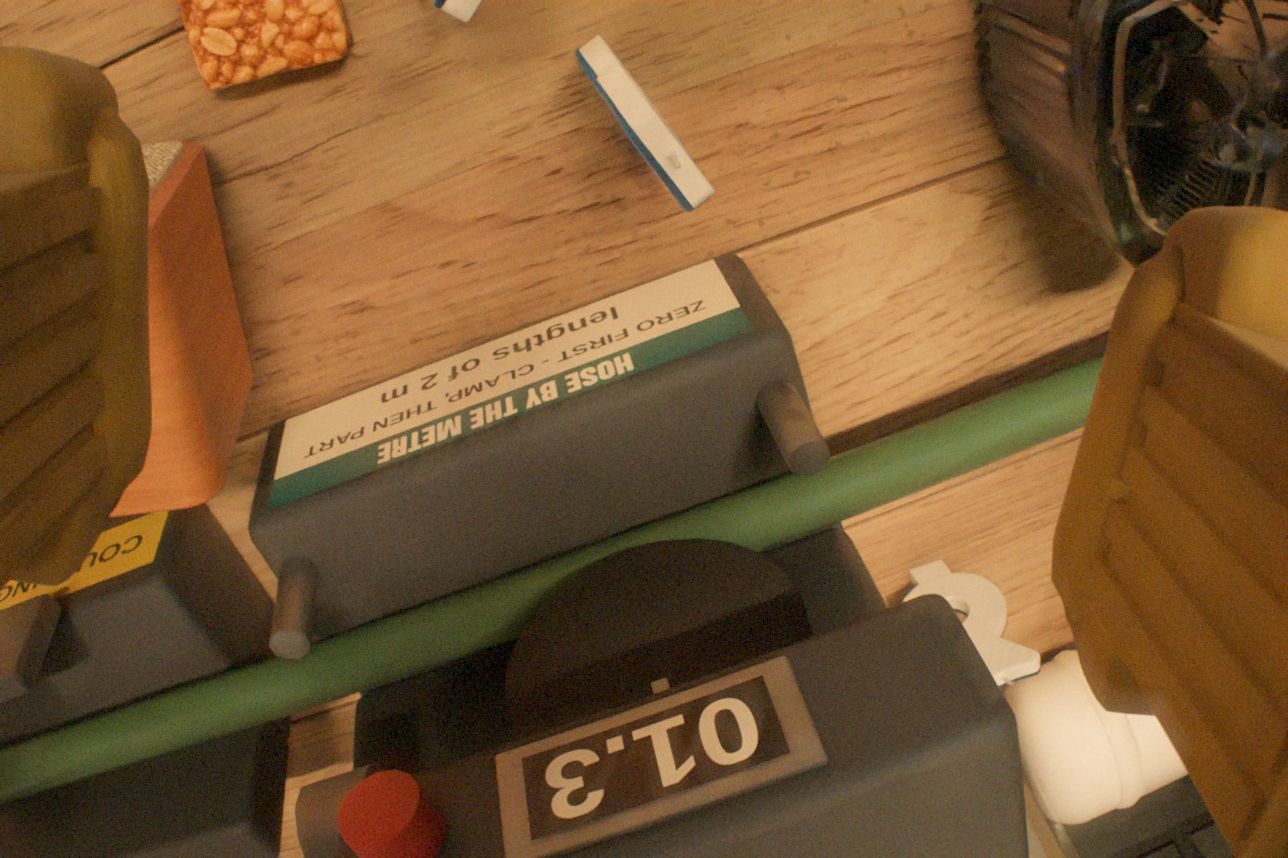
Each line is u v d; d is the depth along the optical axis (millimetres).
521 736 253
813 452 277
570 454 304
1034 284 375
